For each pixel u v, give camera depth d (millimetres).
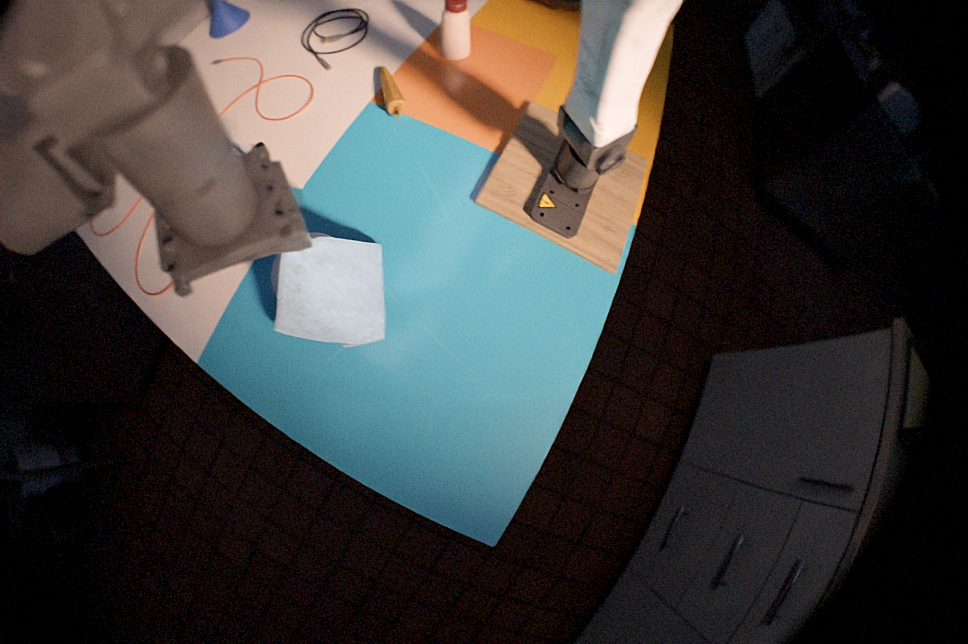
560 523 1000
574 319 410
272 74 529
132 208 450
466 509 346
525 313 412
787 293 1238
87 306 686
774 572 353
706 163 1432
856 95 618
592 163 340
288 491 1025
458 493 351
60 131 56
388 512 1016
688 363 1158
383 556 965
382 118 493
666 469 1041
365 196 454
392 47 542
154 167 103
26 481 514
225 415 1094
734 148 1476
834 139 789
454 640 852
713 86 1619
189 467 1024
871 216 841
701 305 1224
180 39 583
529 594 914
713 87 1616
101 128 80
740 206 1368
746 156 1466
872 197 778
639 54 191
